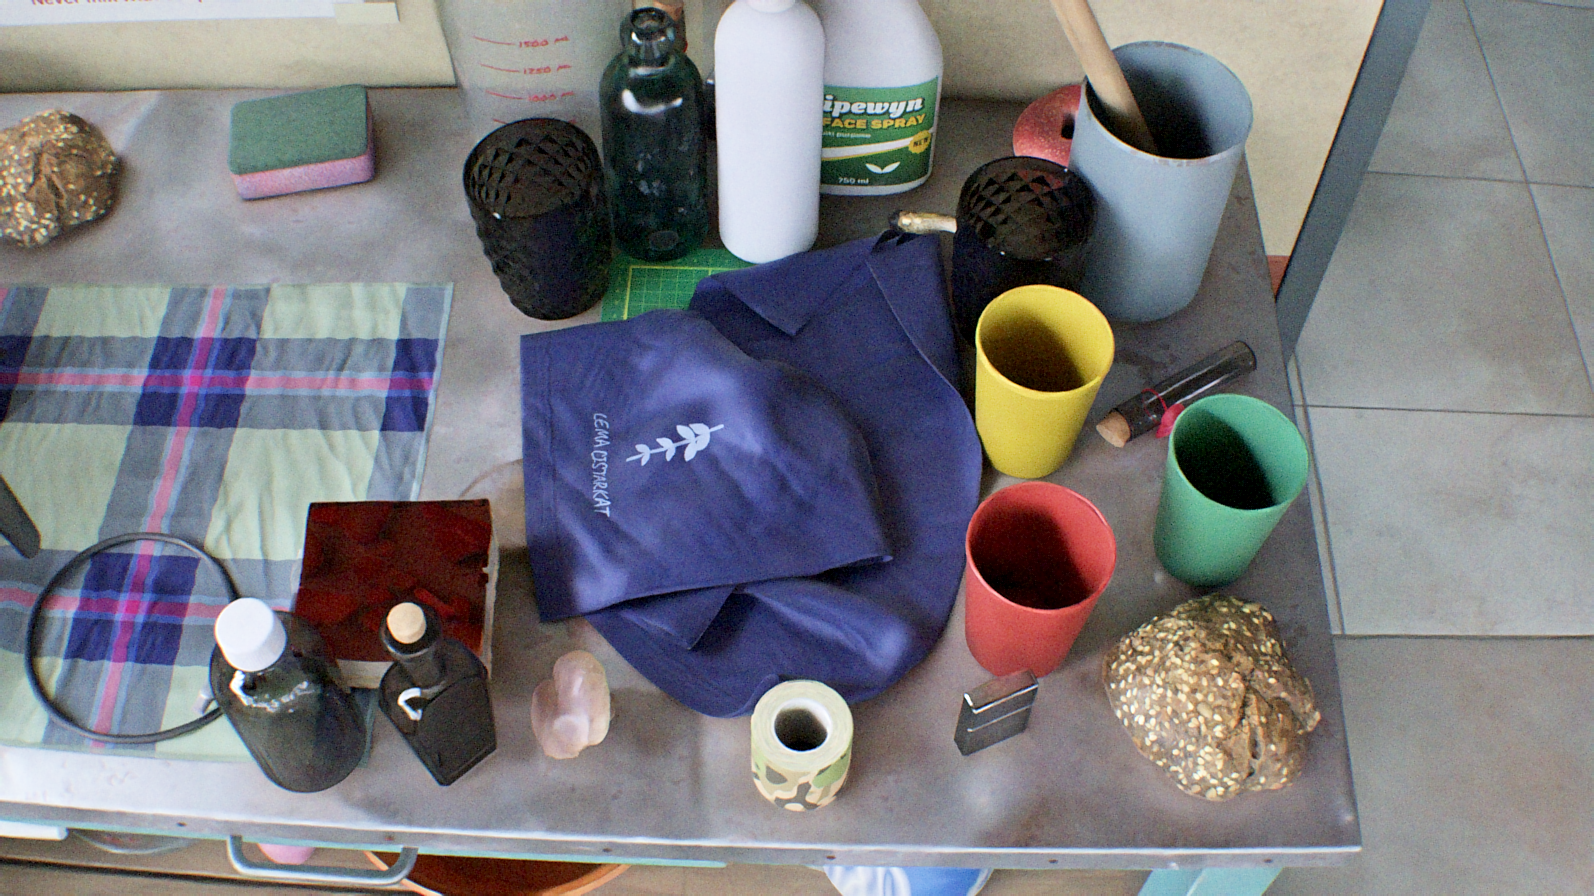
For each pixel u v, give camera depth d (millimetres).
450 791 830
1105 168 923
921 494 937
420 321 1000
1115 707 852
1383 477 1895
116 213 1049
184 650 869
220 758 834
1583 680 1746
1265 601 904
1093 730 859
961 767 846
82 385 967
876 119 1005
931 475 944
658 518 899
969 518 927
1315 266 1259
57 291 1010
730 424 927
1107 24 1067
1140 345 1004
